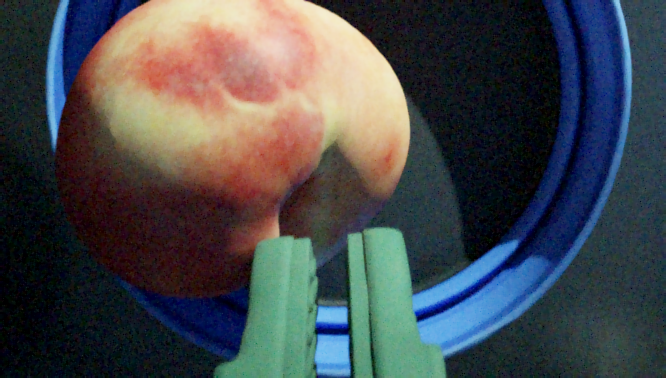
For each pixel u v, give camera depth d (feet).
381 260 0.489
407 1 0.924
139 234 0.606
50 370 0.851
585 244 0.890
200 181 0.591
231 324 0.810
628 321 0.875
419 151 0.890
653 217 0.898
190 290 0.631
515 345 0.867
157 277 0.623
